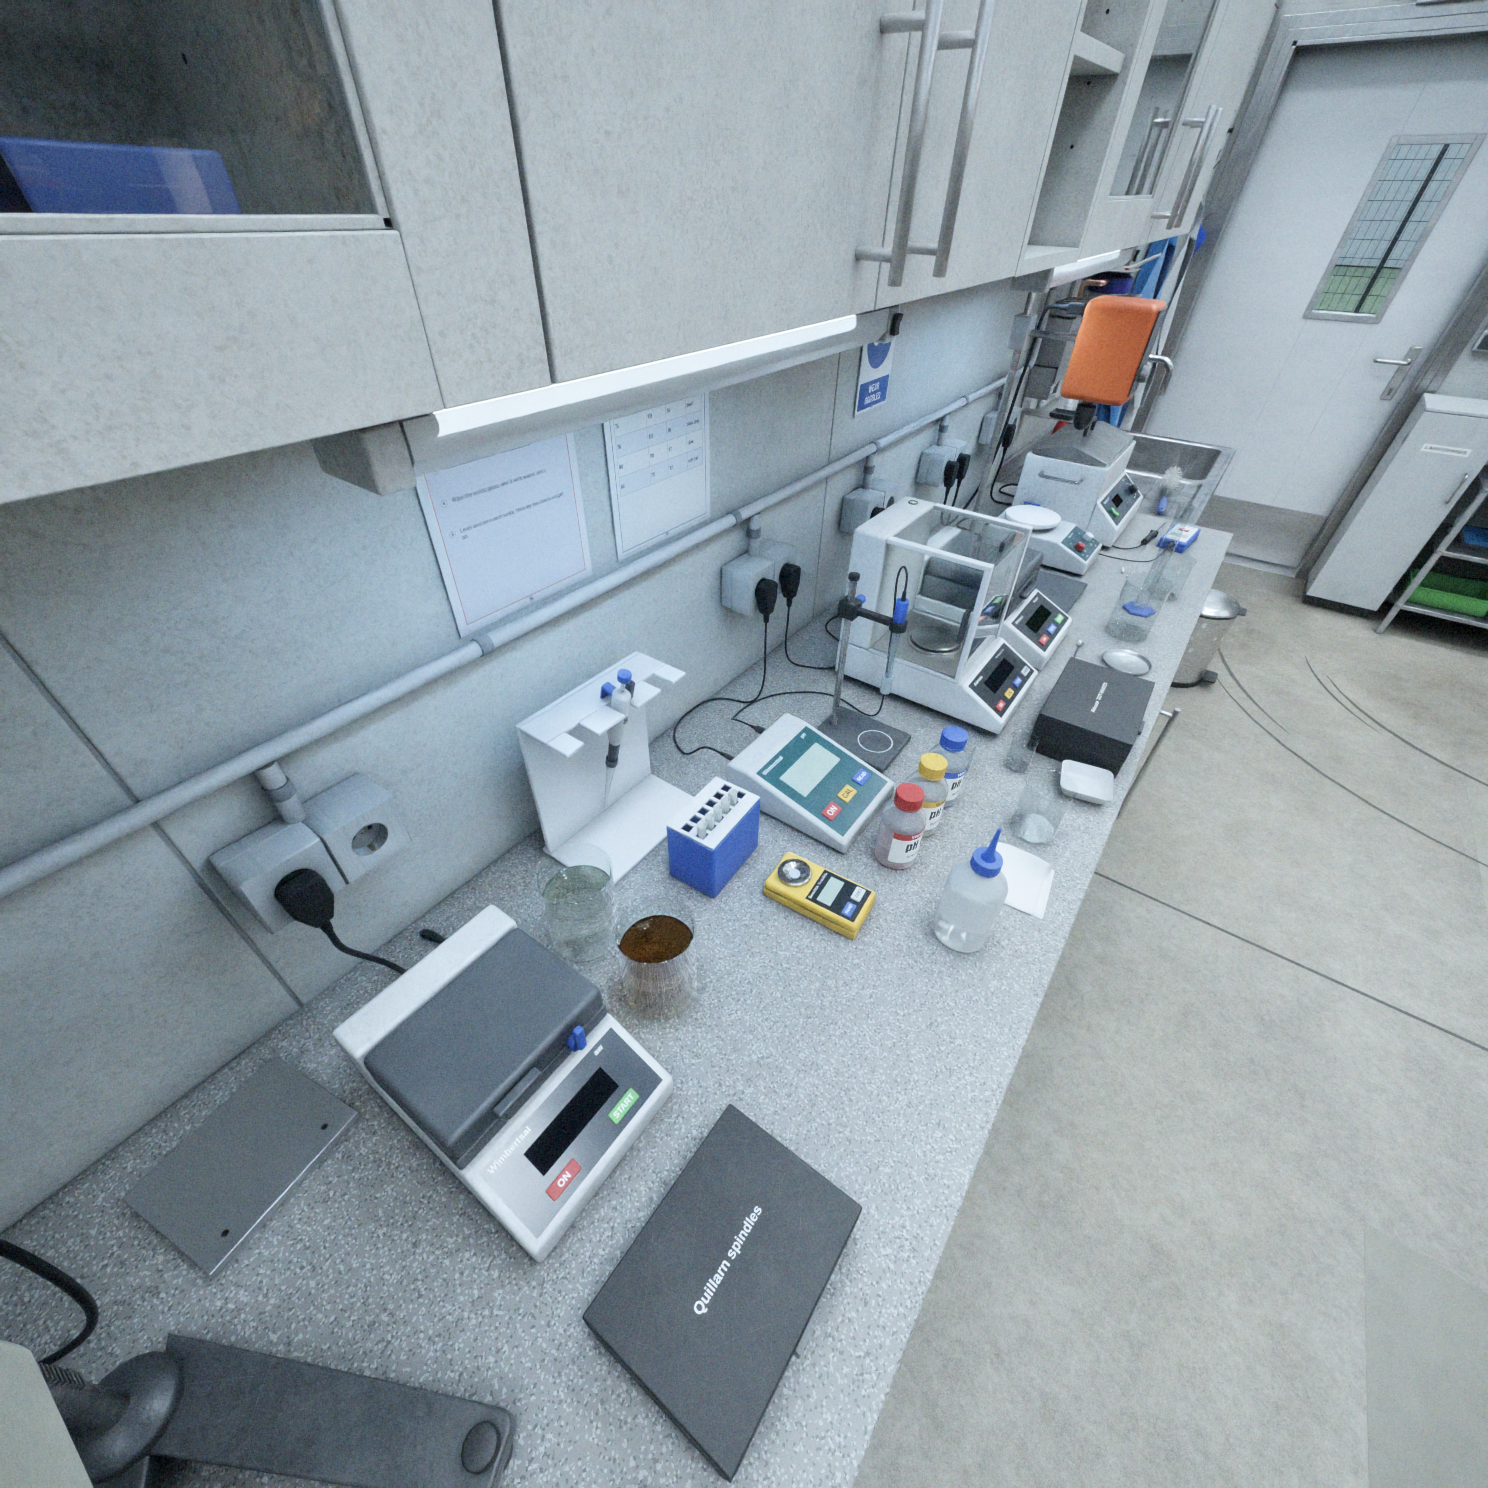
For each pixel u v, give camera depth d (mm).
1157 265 2690
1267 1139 1572
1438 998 1861
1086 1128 1576
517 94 309
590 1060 695
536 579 831
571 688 967
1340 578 3446
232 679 601
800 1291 558
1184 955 1938
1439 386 3178
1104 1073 1674
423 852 862
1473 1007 1845
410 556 690
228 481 543
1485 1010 1839
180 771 597
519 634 813
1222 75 1329
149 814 567
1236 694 2949
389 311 300
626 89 350
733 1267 568
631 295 401
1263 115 3067
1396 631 3402
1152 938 1978
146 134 419
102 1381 520
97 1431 490
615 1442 536
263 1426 512
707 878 909
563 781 934
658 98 366
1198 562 1818
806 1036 786
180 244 240
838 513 1438
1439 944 1994
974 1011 816
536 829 1024
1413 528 3200
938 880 968
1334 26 2849
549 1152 640
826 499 1370
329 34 254
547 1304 598
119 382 241
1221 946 1965
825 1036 787
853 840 1009
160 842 608
